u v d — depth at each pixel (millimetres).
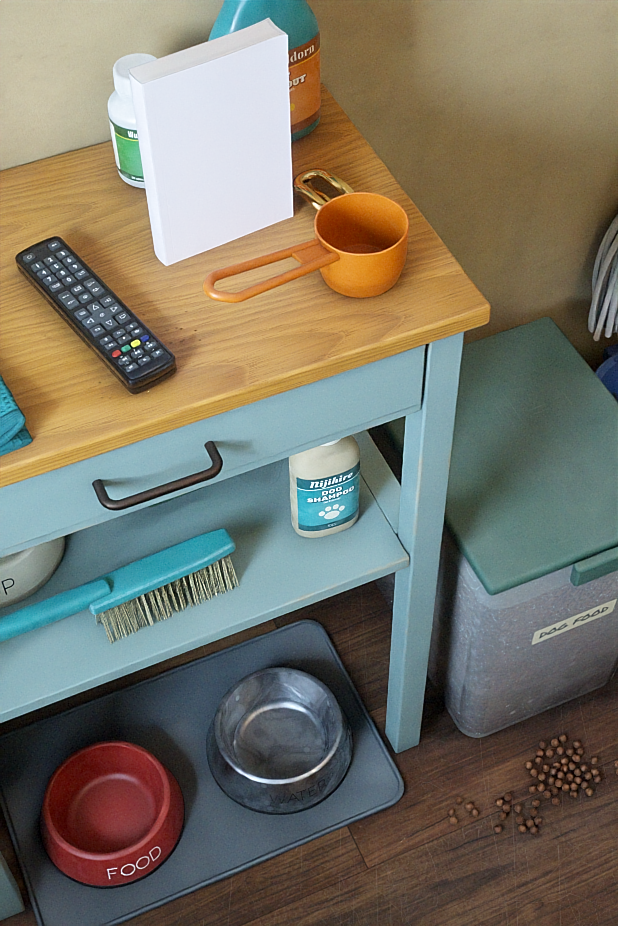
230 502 1440
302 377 1068
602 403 1590
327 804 1708
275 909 1626
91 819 1693
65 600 1278
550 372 1623
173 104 1023
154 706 1802
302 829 1687
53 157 1239
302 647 1857
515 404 1591
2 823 1703
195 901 1634
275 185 1142
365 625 1883
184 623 1342
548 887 1638
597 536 1465
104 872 1618
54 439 1019
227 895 1638
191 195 1099
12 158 1230
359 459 1339
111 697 1810
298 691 1774
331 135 1253
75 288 1096
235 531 1415
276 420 1118
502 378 1618
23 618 1263
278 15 1140
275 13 1138
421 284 1122
